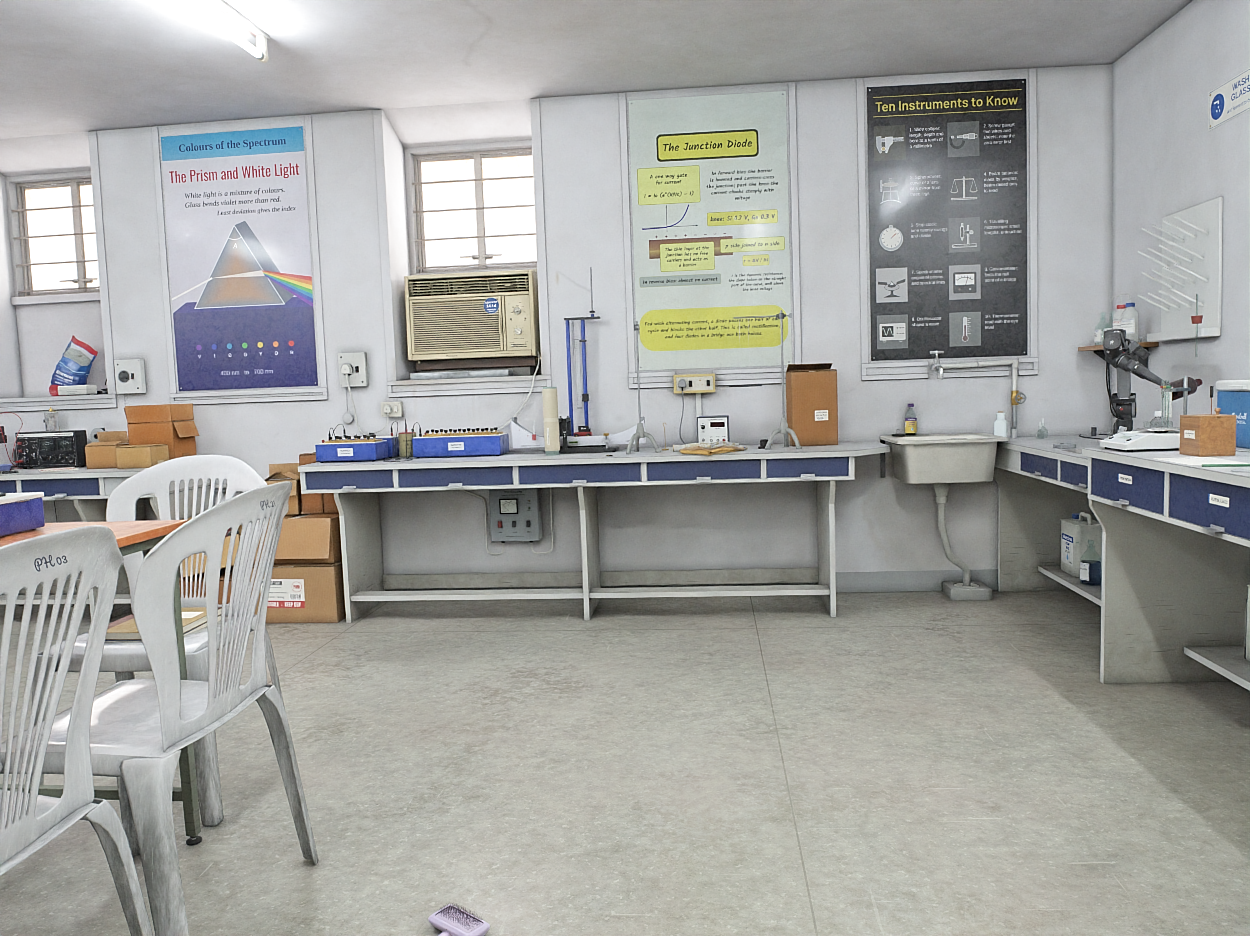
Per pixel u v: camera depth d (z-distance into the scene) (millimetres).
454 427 4400
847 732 2591
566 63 3782
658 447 3993
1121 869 1812
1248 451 2521
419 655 3511
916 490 4232
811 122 4125
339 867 1938
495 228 4672
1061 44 3730
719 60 3809
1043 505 4151
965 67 3984
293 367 4441
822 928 1660
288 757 1933
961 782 2240
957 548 4239
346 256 4372
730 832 2035
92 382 4859
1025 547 4175
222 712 1685
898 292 4154
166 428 4295
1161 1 3308
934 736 2536
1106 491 2740
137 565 2503
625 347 4292
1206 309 3276
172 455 4302
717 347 4250
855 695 2893
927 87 4062
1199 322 3127
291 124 4337
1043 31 3581
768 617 3897
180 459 2598
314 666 3410
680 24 3411
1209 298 3254
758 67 3910
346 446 4064
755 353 4237
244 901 1813
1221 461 2296
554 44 3566
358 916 1750
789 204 4166
